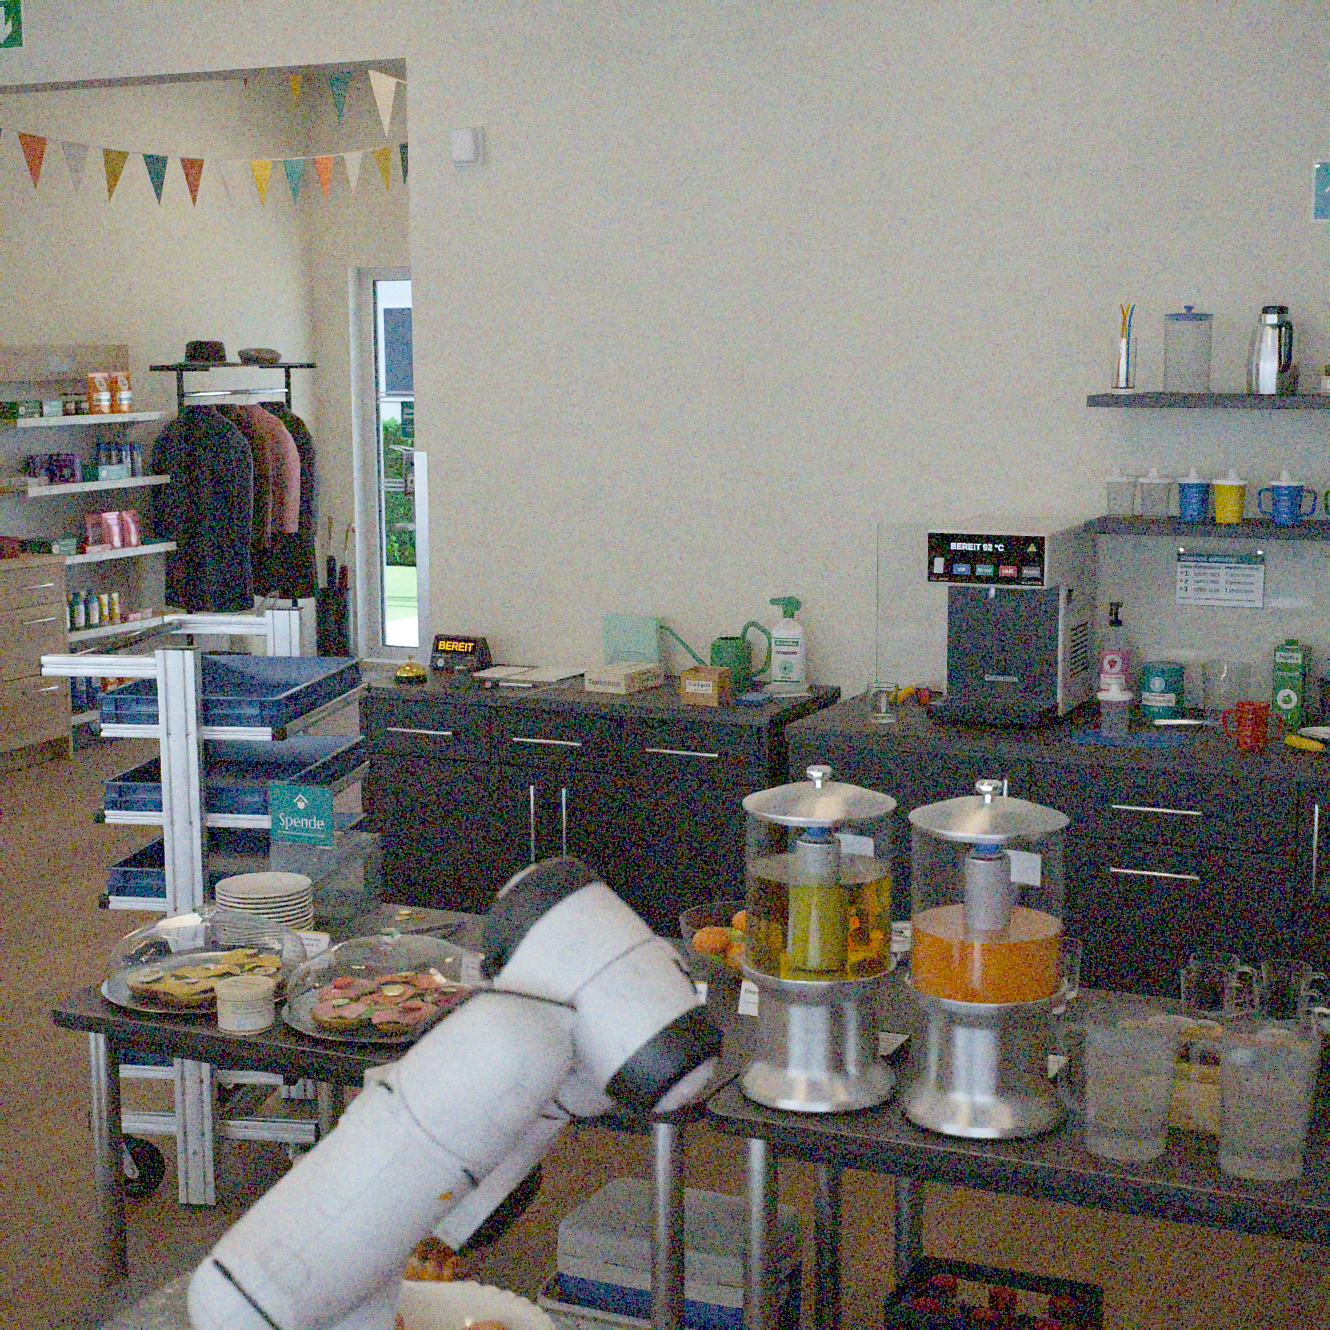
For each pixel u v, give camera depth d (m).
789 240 5.772
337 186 11.902
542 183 6.055
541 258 6.089
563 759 5.729
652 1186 3.215
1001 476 5.619
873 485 5.769
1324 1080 3.142
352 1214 1.679
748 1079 3.154
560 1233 3.752
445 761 5.885
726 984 3.707
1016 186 5.497
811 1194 4.747
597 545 6.141
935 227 5.600
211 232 11.218
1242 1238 4.502
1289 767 4.798
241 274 11.467
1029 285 5.518
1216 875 4.921
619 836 5.690
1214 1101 2.992
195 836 4.548
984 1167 2.934
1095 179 5.411
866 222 5.676
